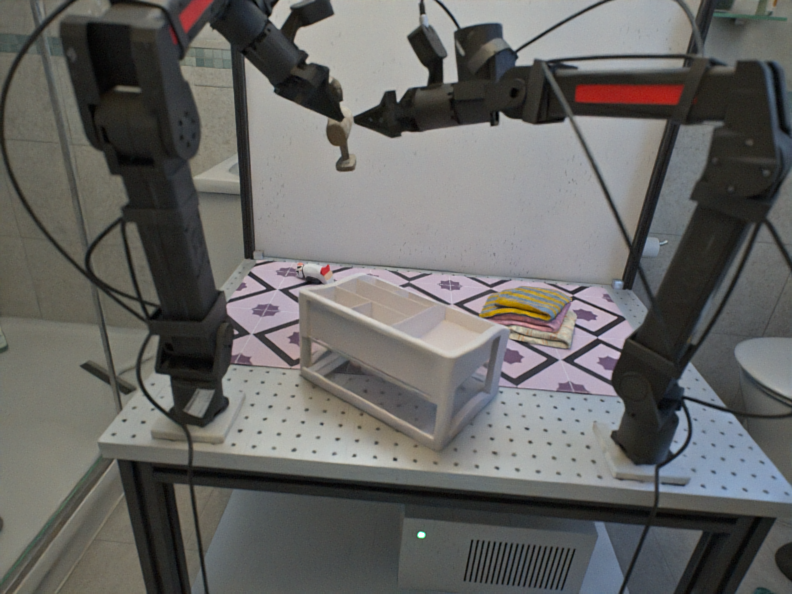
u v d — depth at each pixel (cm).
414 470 63.2
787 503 62.4
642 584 129.5
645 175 105.9
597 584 103.0
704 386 83.0
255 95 103.3
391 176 108.8
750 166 47.2
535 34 95.5
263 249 117.9
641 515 66.2
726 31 140.3
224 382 76.0
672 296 56.6
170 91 45.3
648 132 102.2
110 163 48.7
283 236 116.2
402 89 101.2
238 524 110.0
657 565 134.6
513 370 83.1
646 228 108.1
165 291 58.6
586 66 97.9
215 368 63.3
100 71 47.6
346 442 66.5
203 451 63.7
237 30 64.5
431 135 104.9
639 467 64.1
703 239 53.0
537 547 92.7
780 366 137.6
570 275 116.1
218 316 63.2
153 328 60.7
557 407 75.8
